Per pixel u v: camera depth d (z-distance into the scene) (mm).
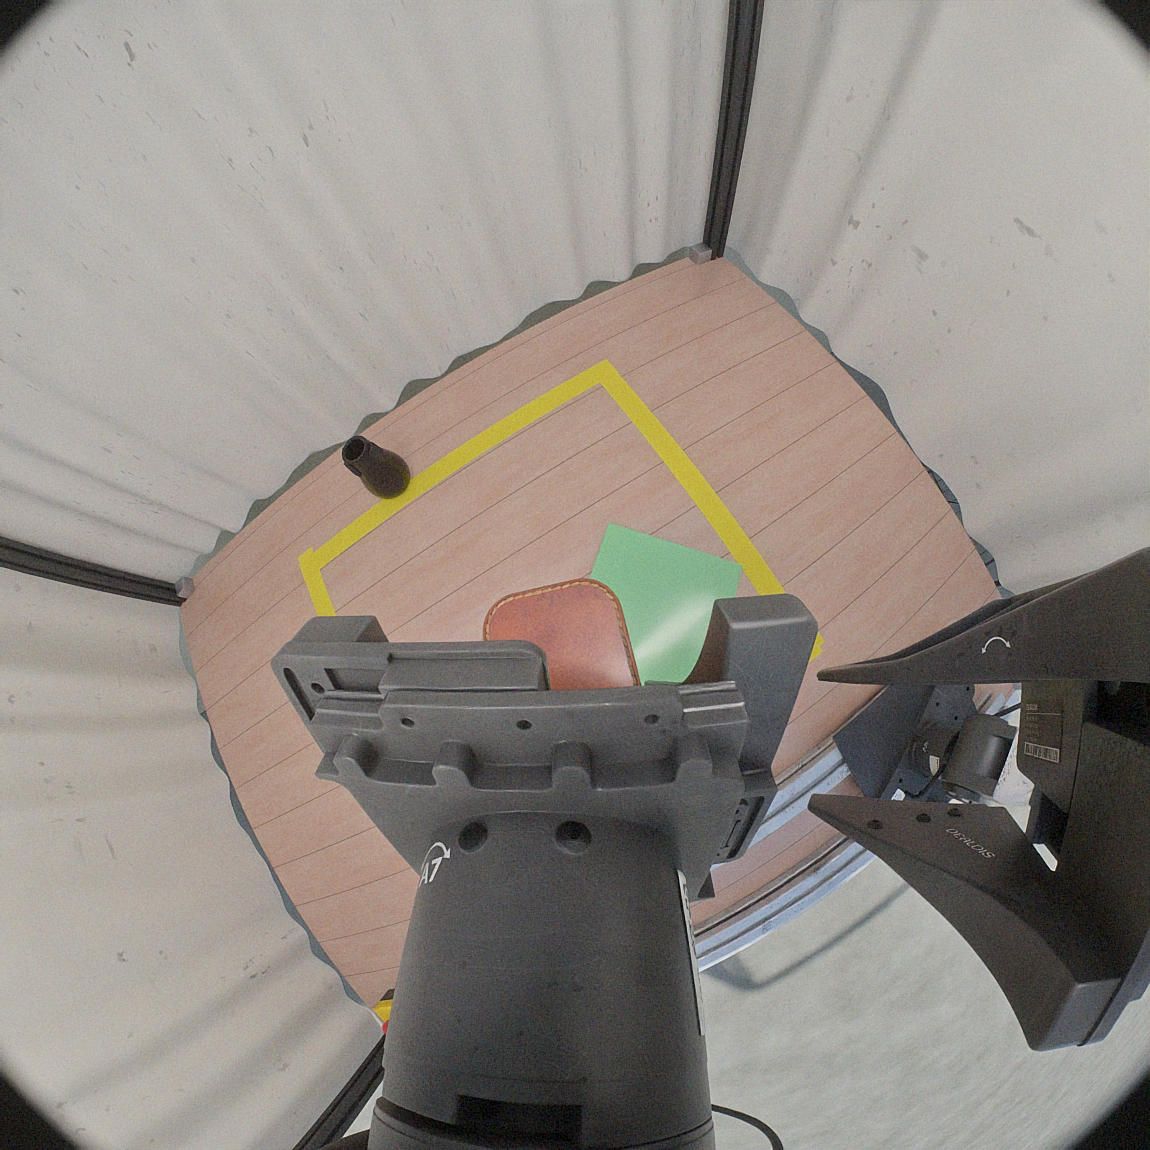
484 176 357
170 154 136
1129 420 163
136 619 468
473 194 366
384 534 546
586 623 180
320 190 262
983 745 247
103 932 150
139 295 221
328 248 335
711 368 550
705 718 65
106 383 255
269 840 464
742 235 561
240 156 191
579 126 338
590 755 67
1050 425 265
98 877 197
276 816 472
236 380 390
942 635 110
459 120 276
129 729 361
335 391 517
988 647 68
